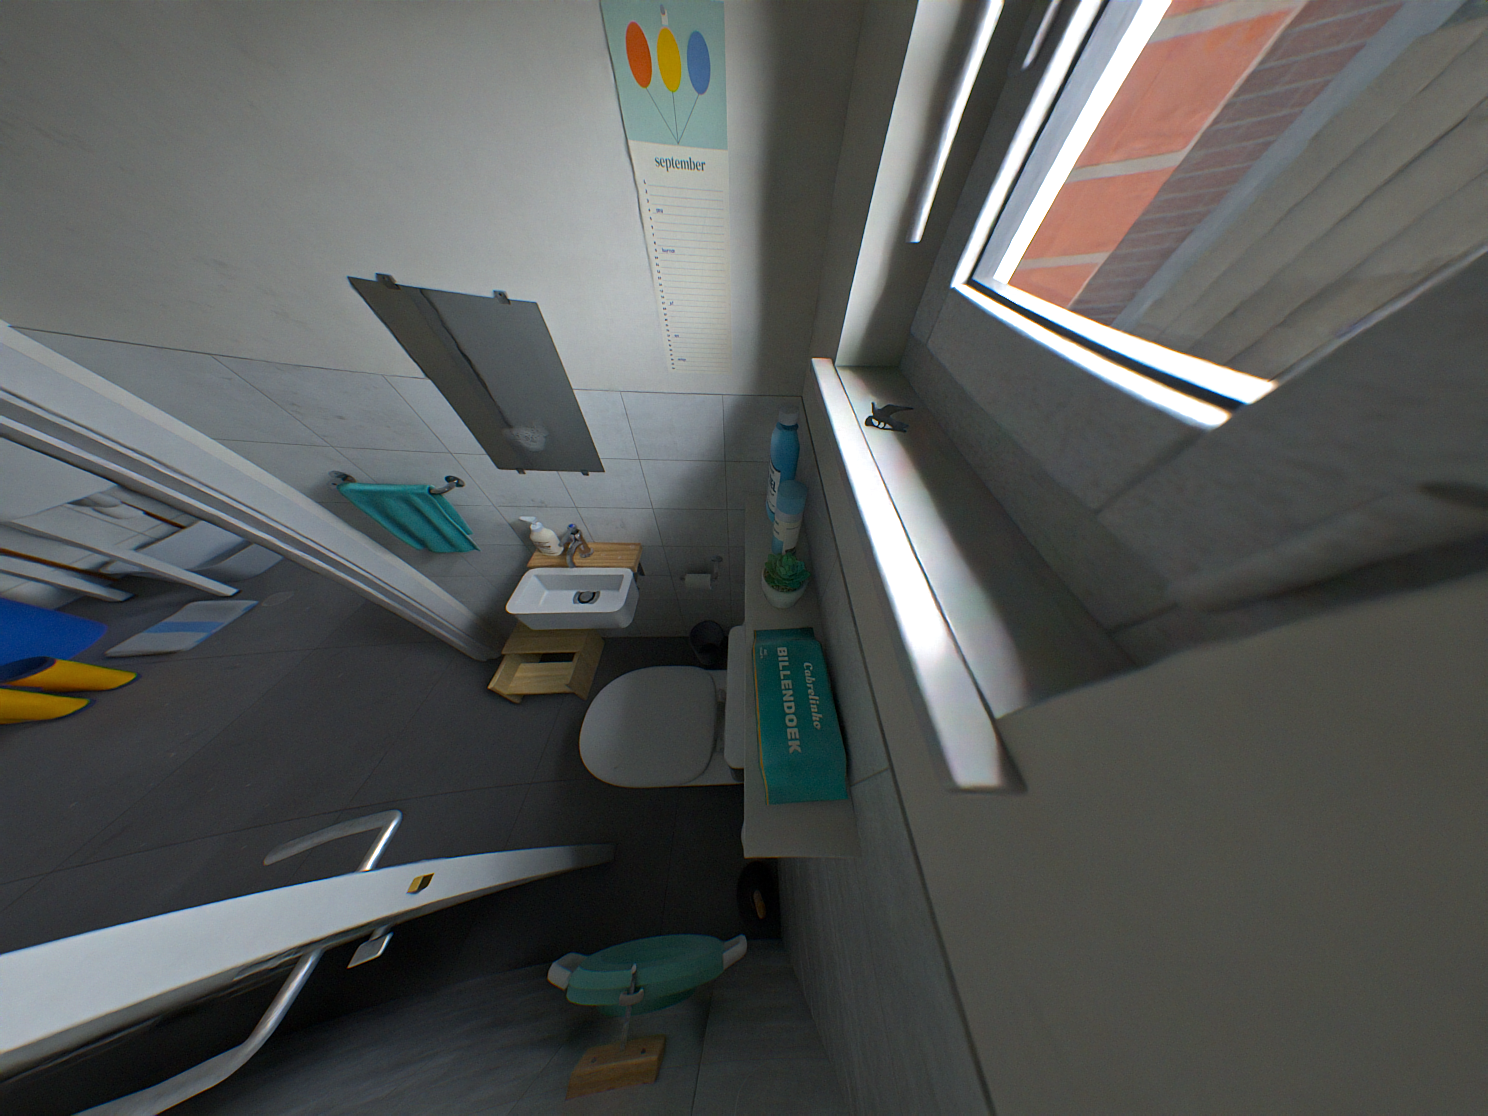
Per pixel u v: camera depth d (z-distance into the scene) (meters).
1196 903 0.128
